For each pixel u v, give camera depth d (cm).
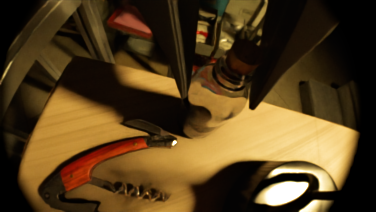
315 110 114.2
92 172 12.6
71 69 16.1
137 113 15.3
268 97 129.5
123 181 12.8
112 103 15.3
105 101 15.3
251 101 7.9
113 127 14.4
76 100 14.9
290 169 11.8
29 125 93.3
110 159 13.3
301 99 133.6
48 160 12.4
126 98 15.7
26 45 18.3
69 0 23.3
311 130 17.5
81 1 26.2
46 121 13.6
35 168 11.9
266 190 11.0
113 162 13.3
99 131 14.1
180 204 12.8
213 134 15.6
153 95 16.3
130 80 16.6
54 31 22.7
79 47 122.1
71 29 107.5
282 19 5.3
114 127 14.4
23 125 92.4
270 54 6.1
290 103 130.8
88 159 11.9
